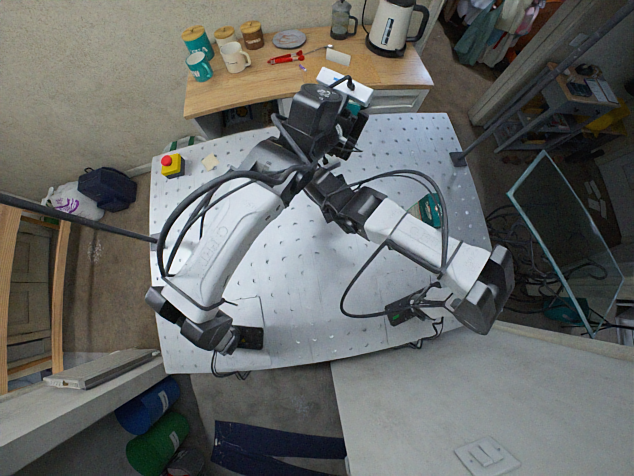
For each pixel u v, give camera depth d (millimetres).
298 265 690
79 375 732
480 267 250
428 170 745
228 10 675
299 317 664
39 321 1317
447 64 1877
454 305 321
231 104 733
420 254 299
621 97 1216
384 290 669
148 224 1577
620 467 155
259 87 741
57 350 1018
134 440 996
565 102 955
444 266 267
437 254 284
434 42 1939
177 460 1171
